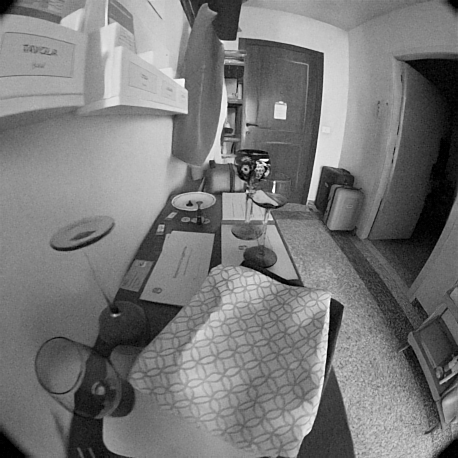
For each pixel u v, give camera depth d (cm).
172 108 37.7
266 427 11.4
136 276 33.9
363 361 75.5
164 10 29.9
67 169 17.7
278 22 138.9
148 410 13.5
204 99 65.7
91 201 23.9
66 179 17.8
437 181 242.2
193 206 61.0
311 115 204.3
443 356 42.7
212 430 12.2
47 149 13.5
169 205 62.4
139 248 42.7
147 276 34.3
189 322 22.9
